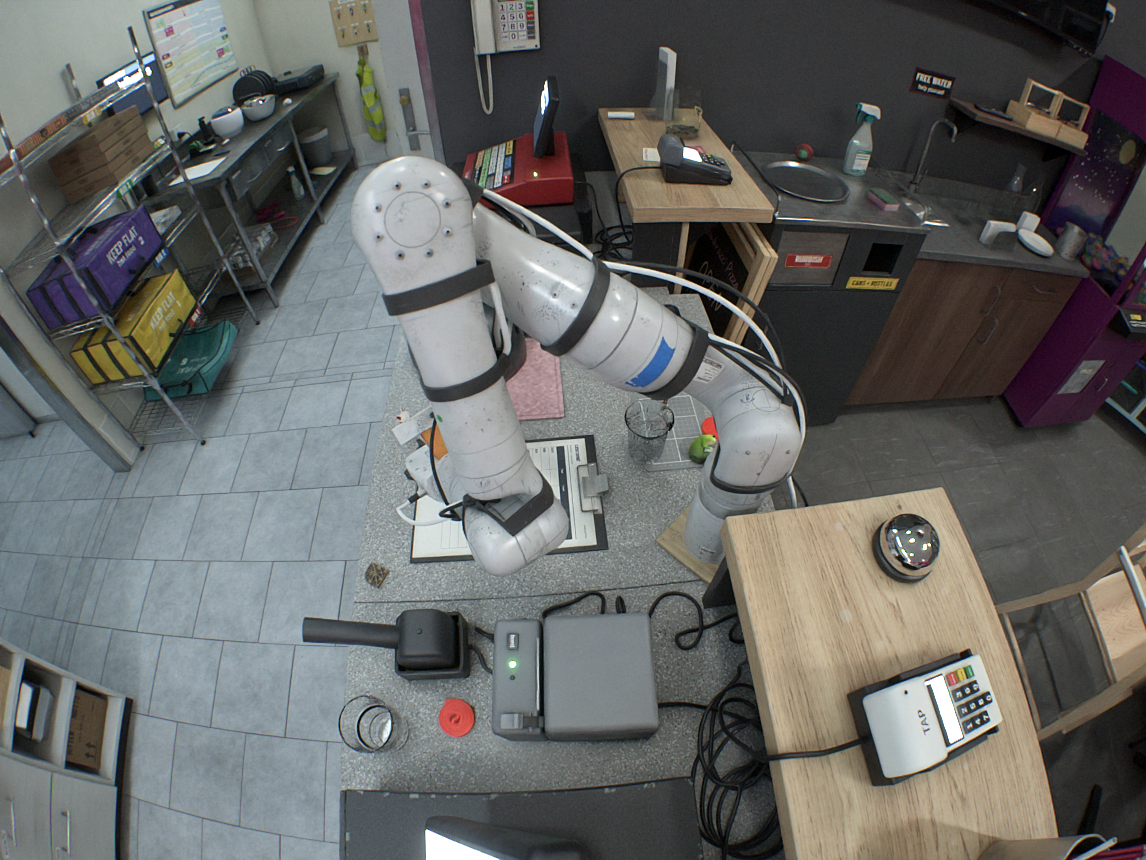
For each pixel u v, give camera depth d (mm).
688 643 702
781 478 591
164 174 2104
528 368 1034
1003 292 1587
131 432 1944
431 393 396
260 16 2714
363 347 2443
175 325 1833
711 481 603
